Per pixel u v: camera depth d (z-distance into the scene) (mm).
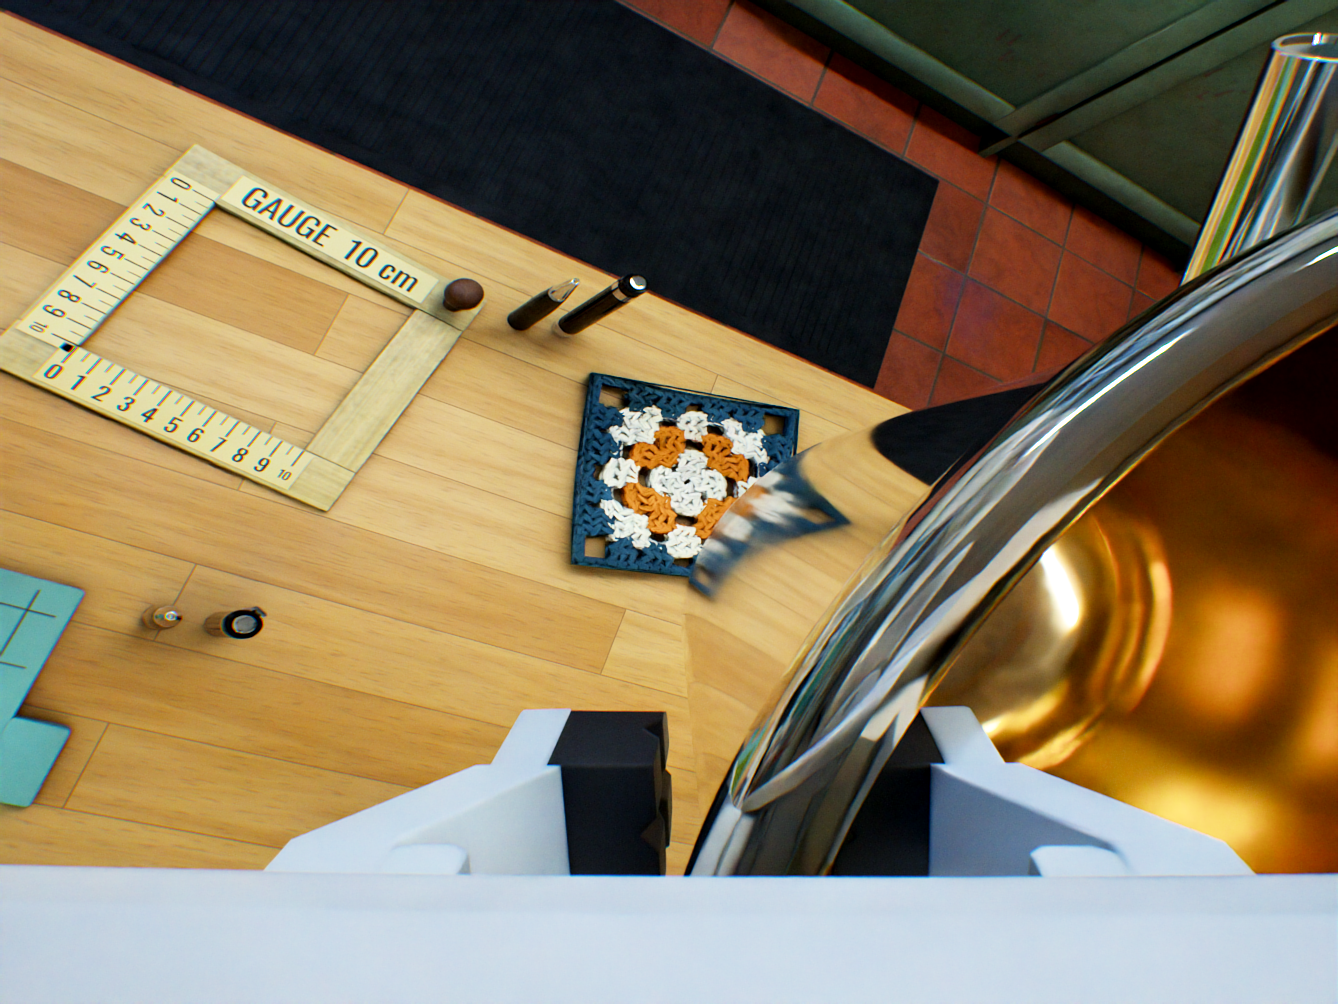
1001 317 1891
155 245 432
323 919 54
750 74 1719
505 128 1479
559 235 1488
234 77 1309
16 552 392
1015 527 79
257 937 53
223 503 431
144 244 430
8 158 415
